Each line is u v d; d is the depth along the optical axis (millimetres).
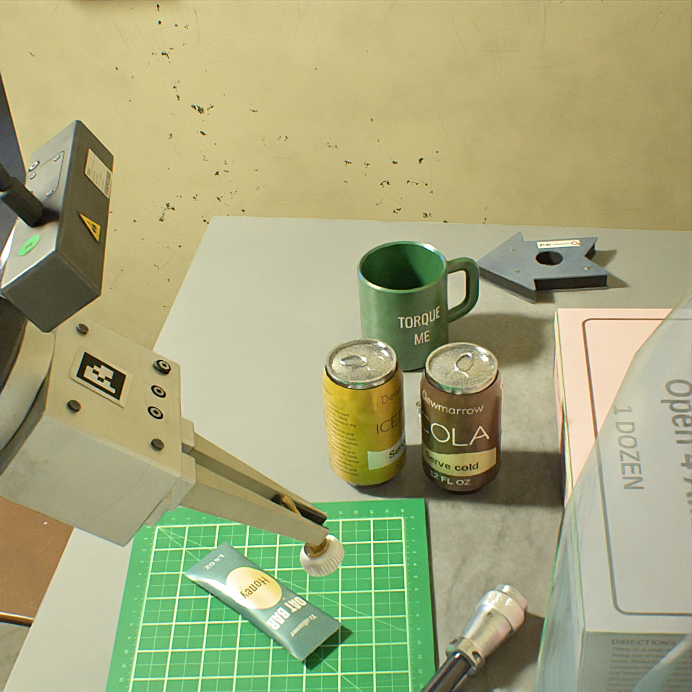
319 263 1268
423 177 1523
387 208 1562
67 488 520
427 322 1084
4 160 3011
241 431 1067
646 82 1391
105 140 1563
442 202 1543
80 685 860
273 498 601
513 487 990
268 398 1100
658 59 1370
